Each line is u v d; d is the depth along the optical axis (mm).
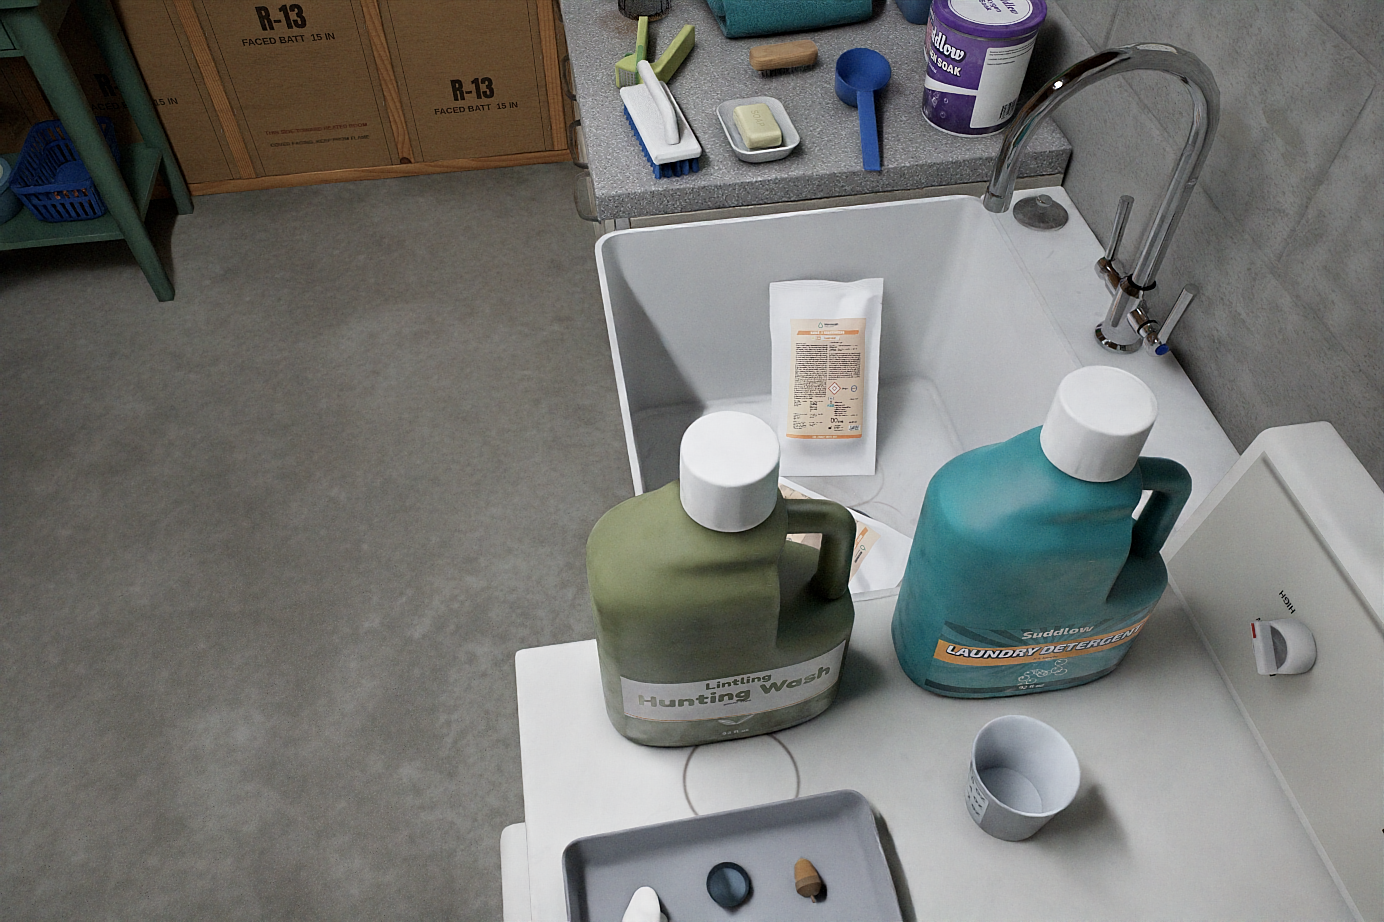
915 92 1463
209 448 2233
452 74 2668
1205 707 847
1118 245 1181
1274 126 1008
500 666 1899
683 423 1537
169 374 2374
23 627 1952
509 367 2390
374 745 1801
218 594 1998
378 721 1830
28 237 2369
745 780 807
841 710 844
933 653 809
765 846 771
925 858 769
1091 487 684
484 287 2567
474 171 2876
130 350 2423
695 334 1464
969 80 1330
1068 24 1365
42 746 1802
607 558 688
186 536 2085
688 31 1505
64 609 1977
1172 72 936
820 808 773
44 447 2234
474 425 2275
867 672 866
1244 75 1041
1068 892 754
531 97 2752
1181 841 778
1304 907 748
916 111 1433
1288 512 795
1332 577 757
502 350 2425
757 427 649
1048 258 1295
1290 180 995
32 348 2427
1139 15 1205
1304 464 795
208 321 2487
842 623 760
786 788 803
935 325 1521
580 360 2405
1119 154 1281
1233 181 1077
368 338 2451
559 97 2760
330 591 2002
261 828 1710
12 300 2533
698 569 666
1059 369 1210
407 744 1802
